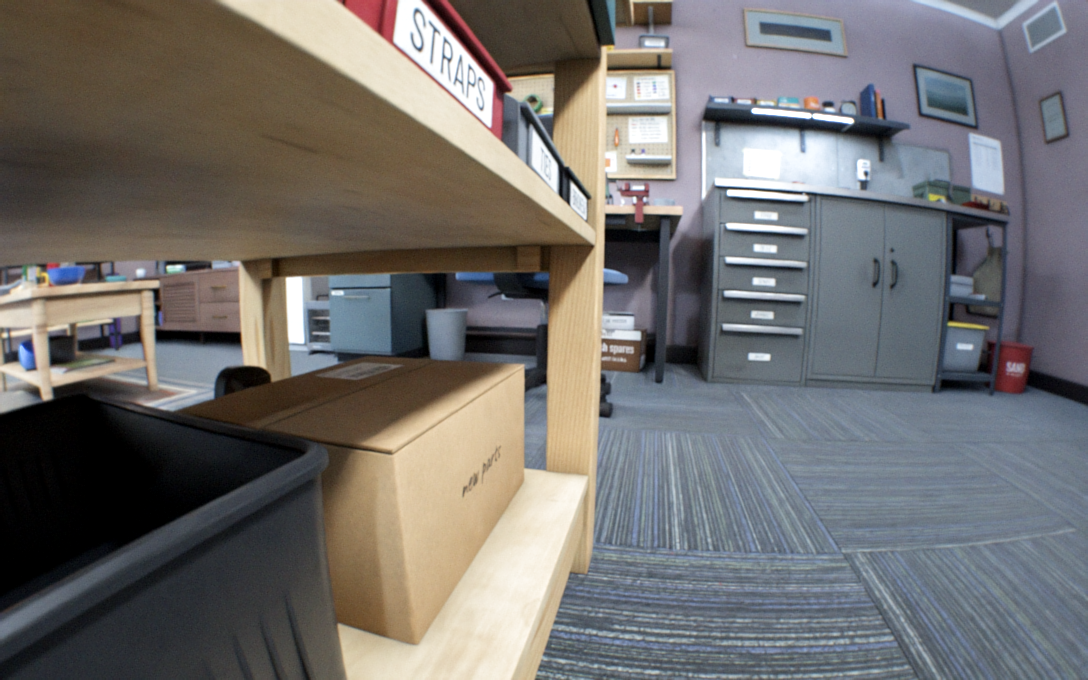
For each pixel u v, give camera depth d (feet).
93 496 0.761
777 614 1.650
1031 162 5.720
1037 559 1.581
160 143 0.337
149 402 4.254
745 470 3.243
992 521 2.087
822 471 3.155
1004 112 5.932
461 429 1.151
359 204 0.816
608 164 7.763
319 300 8.899
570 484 1.822
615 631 1.617
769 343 6.206
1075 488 2.211
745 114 6.911
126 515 0.778
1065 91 4.176
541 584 1.159
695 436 4.057
